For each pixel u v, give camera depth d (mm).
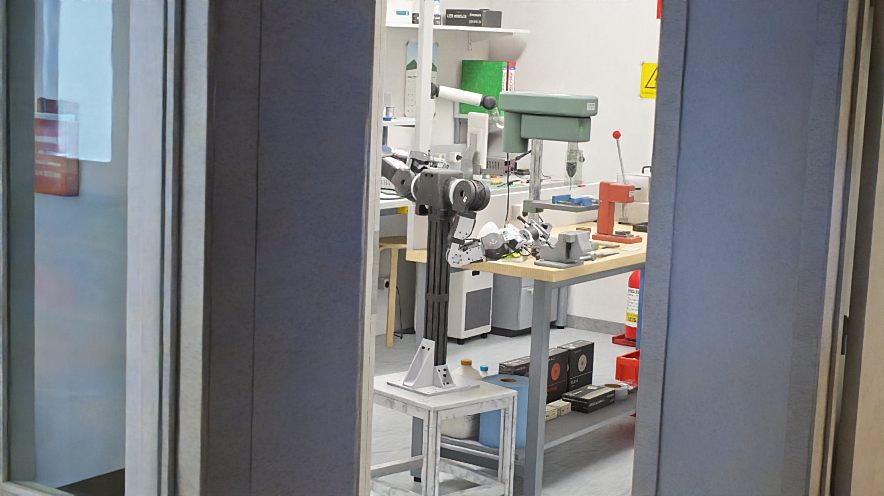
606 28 8445
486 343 8218
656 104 3450
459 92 8271
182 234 1741
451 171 5040
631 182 6482
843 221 3292
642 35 8317
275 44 1783
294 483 1912
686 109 3418
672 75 3418
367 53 1934
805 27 3235
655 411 3528
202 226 1721
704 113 3393
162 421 1775
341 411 1978
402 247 7601
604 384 6346
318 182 1881
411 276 8529
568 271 5217
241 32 1731
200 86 1701
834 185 3226
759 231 3343
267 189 1802
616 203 6535
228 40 1715
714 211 3403
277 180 1815
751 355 3384
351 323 1973
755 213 3345
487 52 8913
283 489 1895
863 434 3450
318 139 1871
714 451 3462
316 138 1868
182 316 1754
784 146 3290
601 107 8512
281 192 1824
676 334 3489
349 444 2001
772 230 3325
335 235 1923
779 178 3304
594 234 5991
